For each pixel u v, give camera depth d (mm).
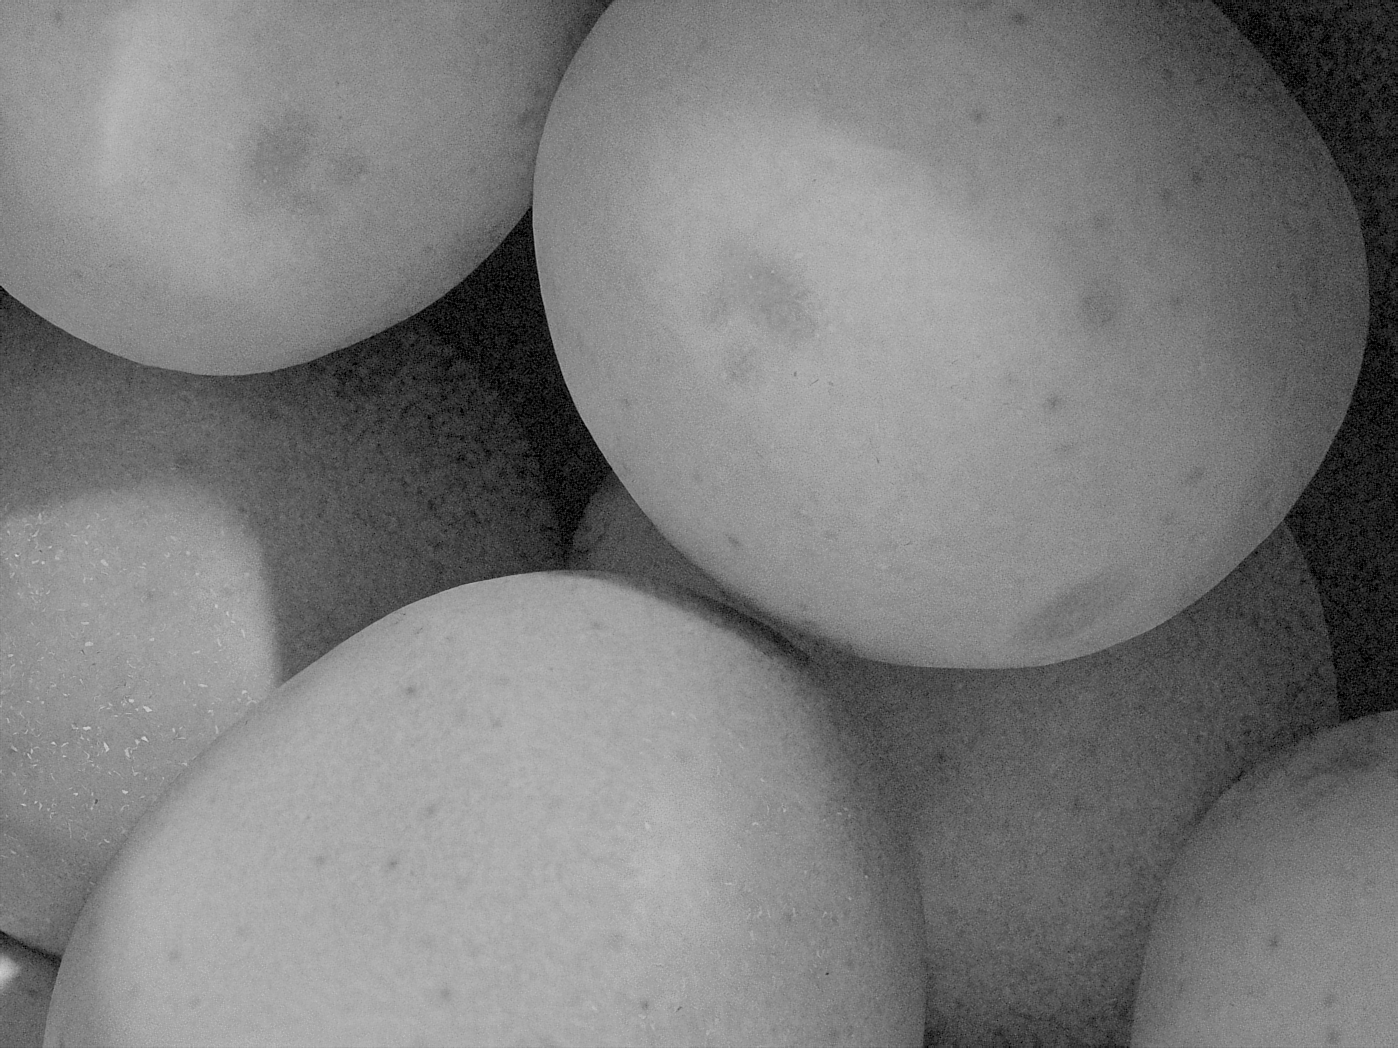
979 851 378
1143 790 380
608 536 398
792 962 323
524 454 407
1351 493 454
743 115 321
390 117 342
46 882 376
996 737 377
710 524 333
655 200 324
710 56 324
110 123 340
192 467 374
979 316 318
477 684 331
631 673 329
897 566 328
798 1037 323
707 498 332
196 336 353
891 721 378
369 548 378
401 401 392
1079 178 320
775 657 339
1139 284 321
